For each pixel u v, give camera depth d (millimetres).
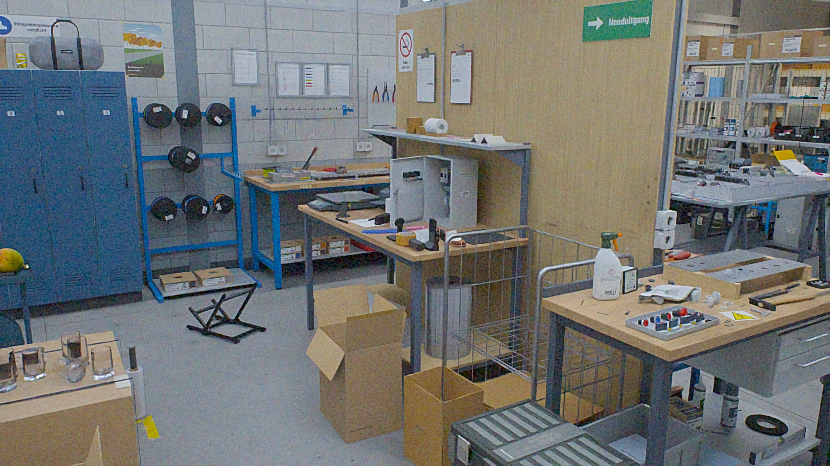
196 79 5510
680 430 2600
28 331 3240
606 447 2227
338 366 3035
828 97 6624
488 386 3300
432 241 3240
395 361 3174
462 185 3704
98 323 4686
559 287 2549
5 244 4573
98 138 4749
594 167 3085
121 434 2466
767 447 2642
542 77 3328
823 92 6648
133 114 5251
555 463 2129
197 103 5552
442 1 4065
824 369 2648
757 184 5314
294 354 4176
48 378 2589
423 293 4610
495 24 3609
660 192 2807
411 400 2929
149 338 4418
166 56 5360
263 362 4051
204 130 5630
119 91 4762
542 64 3318
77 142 4684
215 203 5630
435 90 4203
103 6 5056
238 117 5760
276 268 5453
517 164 3418
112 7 5090
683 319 2201
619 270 2480
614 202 3001
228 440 3157
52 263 4749
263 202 6028
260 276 5879
